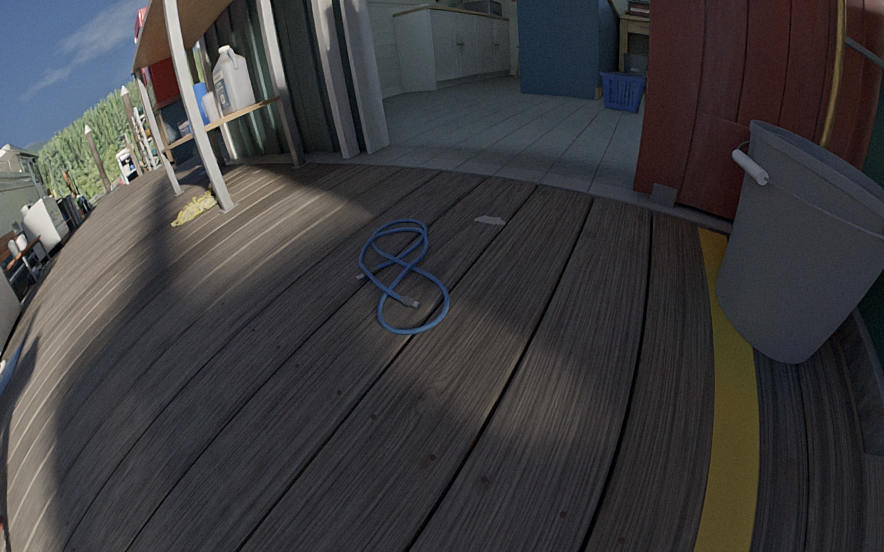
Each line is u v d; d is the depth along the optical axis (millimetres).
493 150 988
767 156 234
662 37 418
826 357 266
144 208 1450
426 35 2421
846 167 212
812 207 176
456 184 786
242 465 271
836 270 177
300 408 336
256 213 828
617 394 319
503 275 494
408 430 312
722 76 399
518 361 383
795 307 242
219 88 800
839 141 278
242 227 772
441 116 1553
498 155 943
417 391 350
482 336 405
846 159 282
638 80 1407
